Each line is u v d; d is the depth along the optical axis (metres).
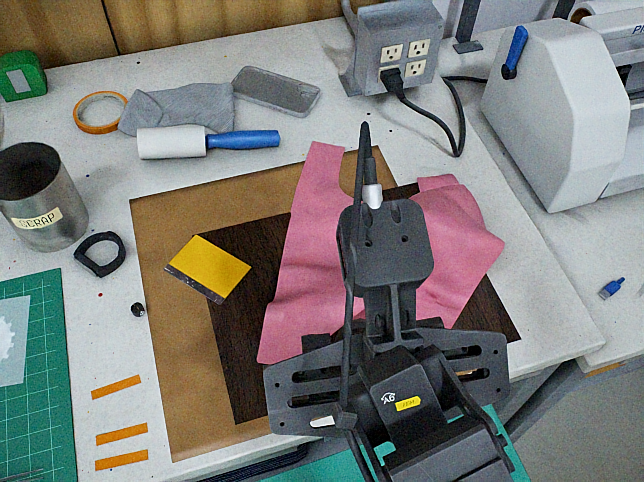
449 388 0.293
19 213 0.745
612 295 0.917
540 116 0.942
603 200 1.025
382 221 0.316
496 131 1.086
